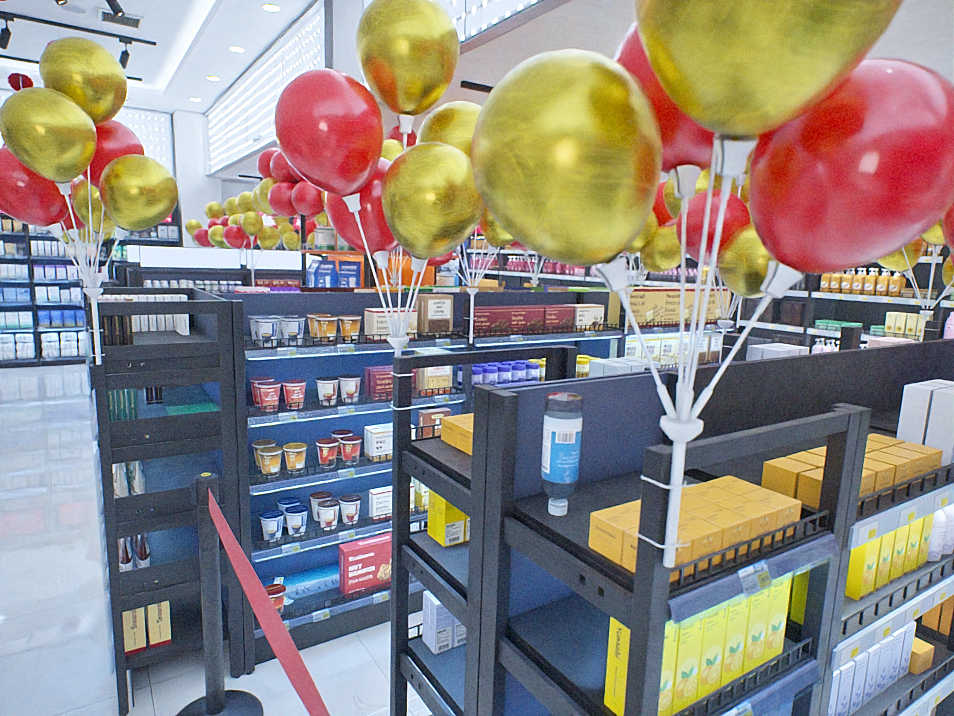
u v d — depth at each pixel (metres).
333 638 2.674
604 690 0.987
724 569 0.898
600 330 3.213
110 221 2.439
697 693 0.950
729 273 1.838
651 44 0.539
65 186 1.764
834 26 0.458
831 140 0.607
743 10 0.458
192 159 8.884
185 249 6.114
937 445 1.429
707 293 0.664
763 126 0.546
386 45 1.213
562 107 0.614
